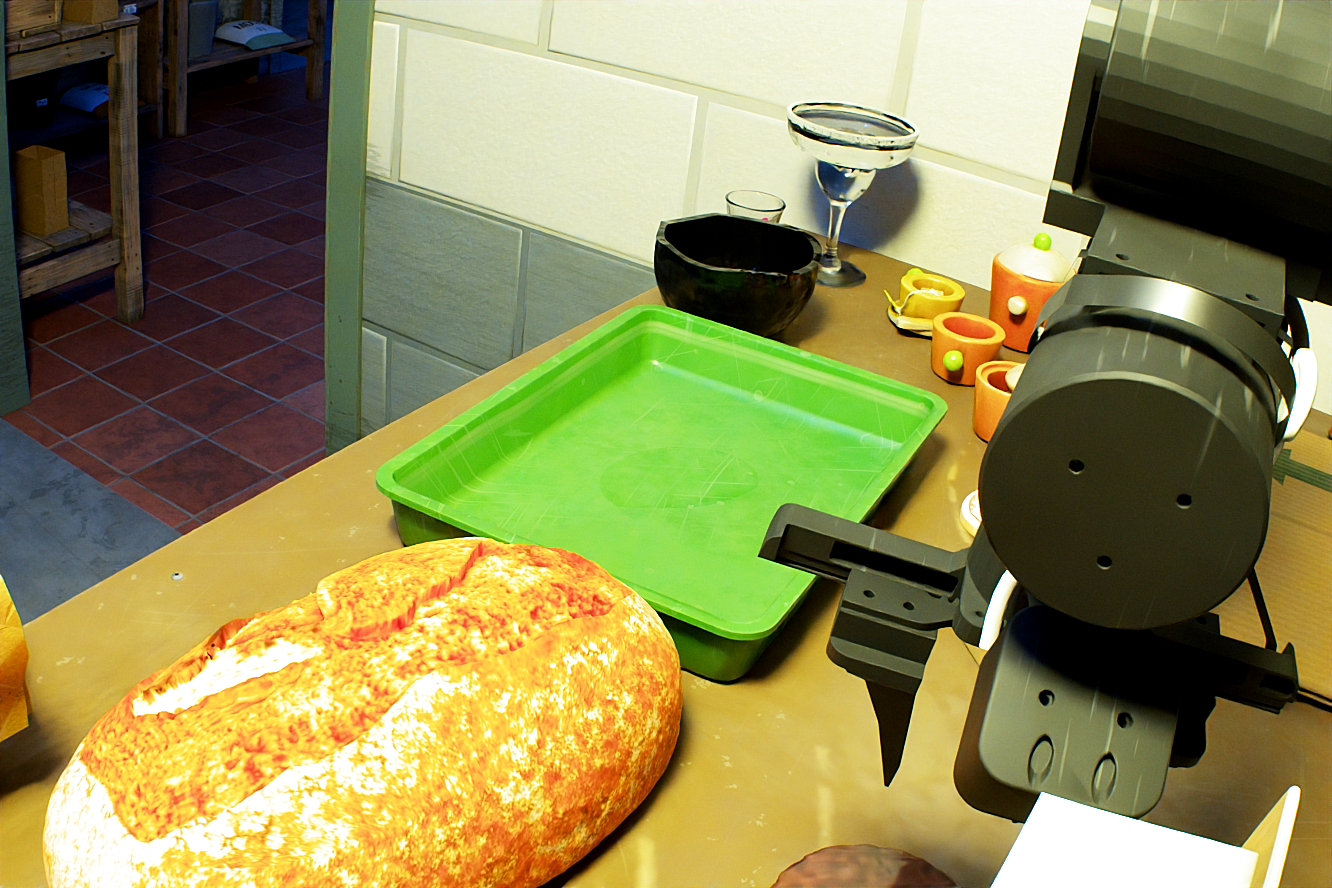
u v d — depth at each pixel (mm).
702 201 1308
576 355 844
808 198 1246
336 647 465
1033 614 302
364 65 1460
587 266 1414
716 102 1259
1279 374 255
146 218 3459
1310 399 288
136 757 422
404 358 1616
